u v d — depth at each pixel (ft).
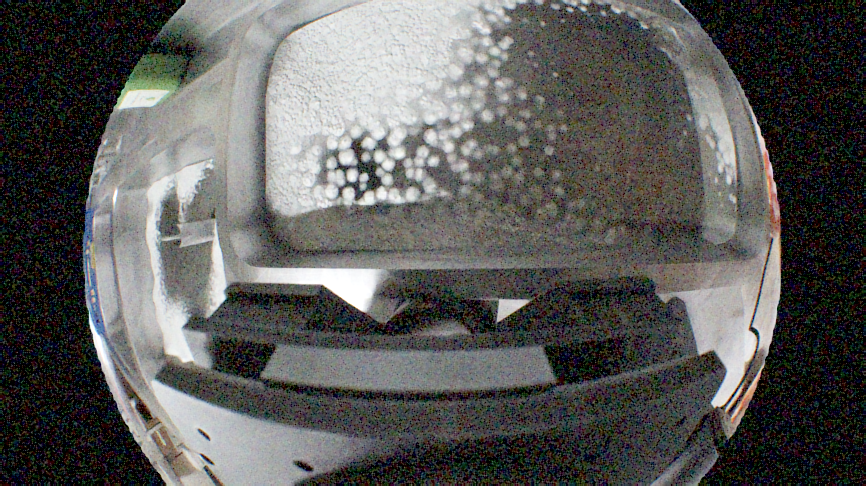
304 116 0.543
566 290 0.217
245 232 0.542
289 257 0.558
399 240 0.532
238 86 0.475
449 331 0.412
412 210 0.534
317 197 0.573
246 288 0.219
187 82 0.810
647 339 0.175
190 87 0.825
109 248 2.092
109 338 1.852
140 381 1.517
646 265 0.363
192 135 0.938
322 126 0.548
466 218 0.526
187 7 0.413
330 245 0.561
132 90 0.510
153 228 1.634
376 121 0.523
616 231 0.472
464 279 0.421
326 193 0.571
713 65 0.314
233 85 0.461
